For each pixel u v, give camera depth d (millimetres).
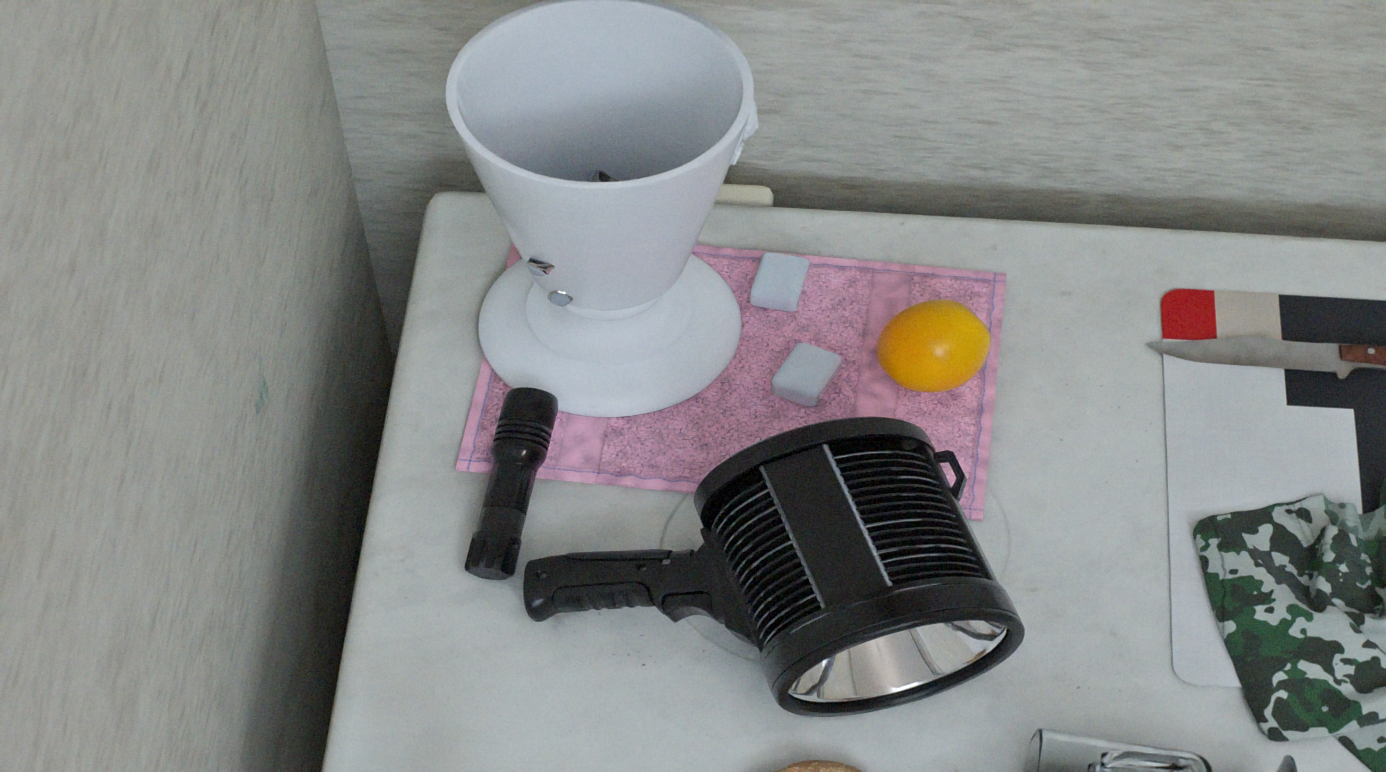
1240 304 1516
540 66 1328
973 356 1429
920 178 1654
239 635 1434
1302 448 1452
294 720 1635
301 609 1633
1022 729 1343
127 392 1134
